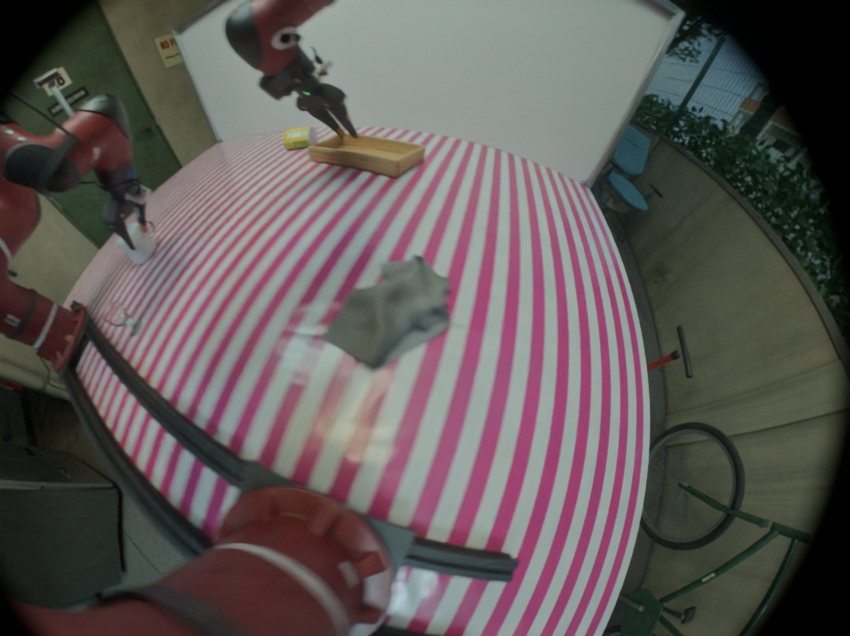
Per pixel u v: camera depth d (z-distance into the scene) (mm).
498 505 230
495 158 583
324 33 342
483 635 153
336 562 146
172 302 346
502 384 291
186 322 327
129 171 196
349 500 235
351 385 290
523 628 150
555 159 560
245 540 124
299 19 121
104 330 324
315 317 327
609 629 368
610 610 134
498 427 269
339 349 308
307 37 353
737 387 442
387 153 537
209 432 258
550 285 361
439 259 373
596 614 137
